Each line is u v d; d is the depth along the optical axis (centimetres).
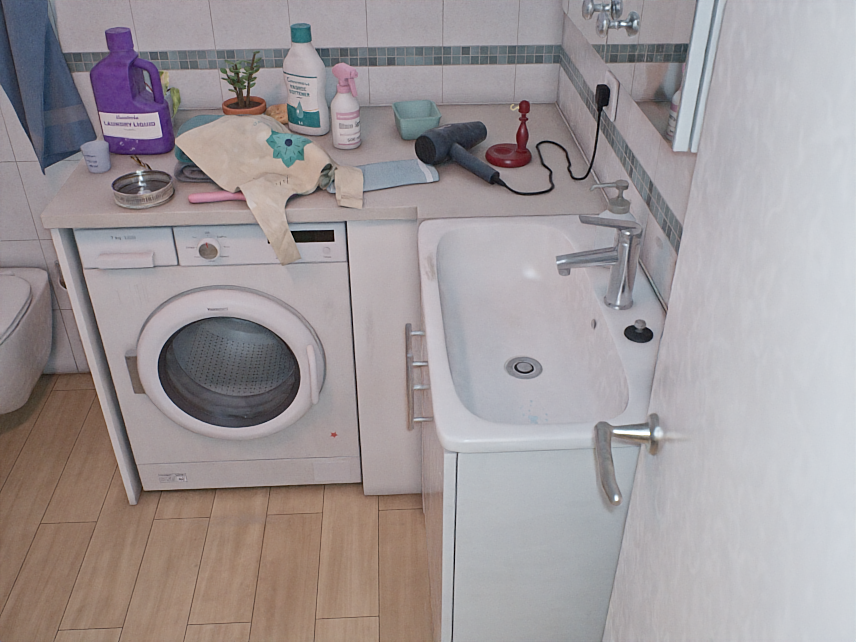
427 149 187.6
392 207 175.1
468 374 148.7
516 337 159.1
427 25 215.3
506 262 171.7
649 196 149.9
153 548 210.2
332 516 219.6
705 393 70.9
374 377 202.9
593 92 187.9
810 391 47.3
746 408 59.1
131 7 208.1
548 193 180.6
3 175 231.1
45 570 204.2
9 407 232.0
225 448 217.5
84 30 210.5
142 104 190.7
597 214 172.9
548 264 170.8
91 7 207.5
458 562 129.8
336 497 225.3
